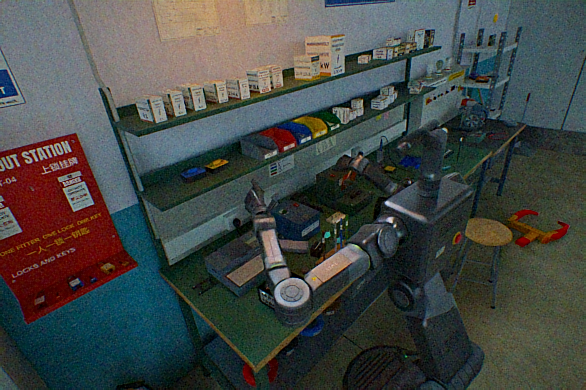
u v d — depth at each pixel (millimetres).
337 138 2283
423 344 1159
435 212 942
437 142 915
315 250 1565
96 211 1330
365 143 2499
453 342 1188
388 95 2225
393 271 2373
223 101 1357
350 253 891
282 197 2006
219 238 1794
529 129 4501
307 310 787
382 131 2642
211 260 1500
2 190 1097
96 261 1391
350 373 1679
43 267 1254
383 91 2231
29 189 1149
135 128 1113
